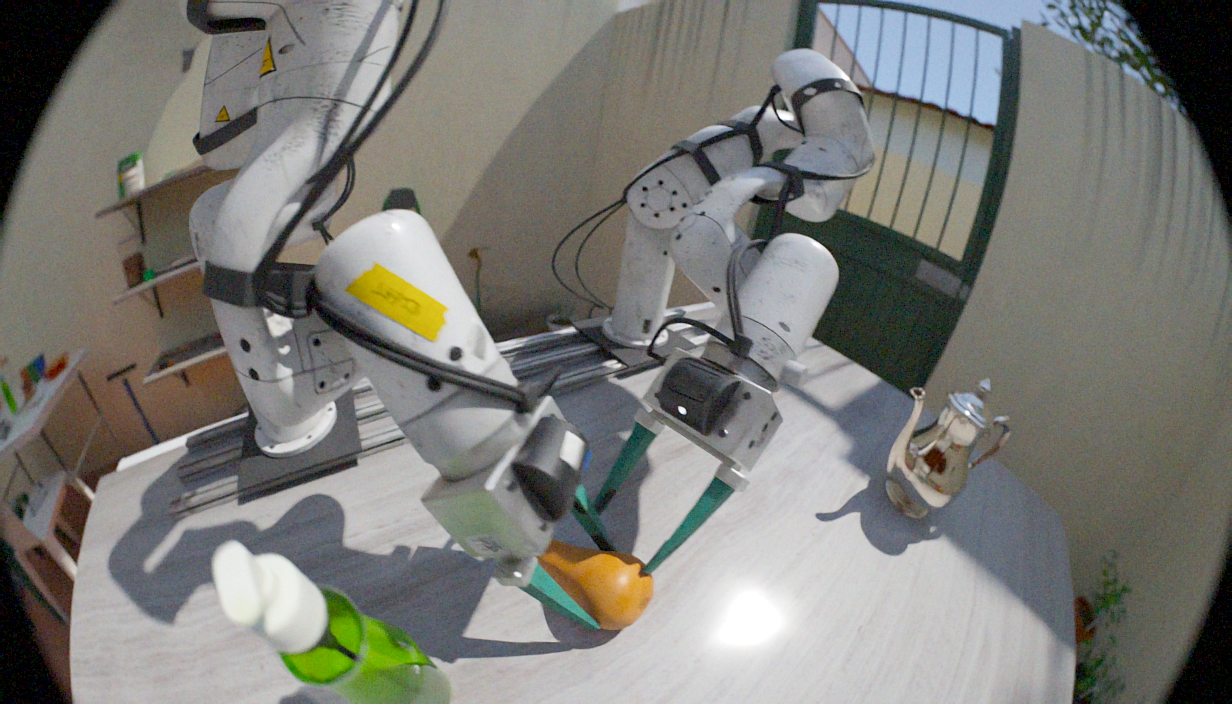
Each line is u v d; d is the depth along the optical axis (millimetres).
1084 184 296
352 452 346
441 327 162
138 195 349
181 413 976
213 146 121
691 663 247
